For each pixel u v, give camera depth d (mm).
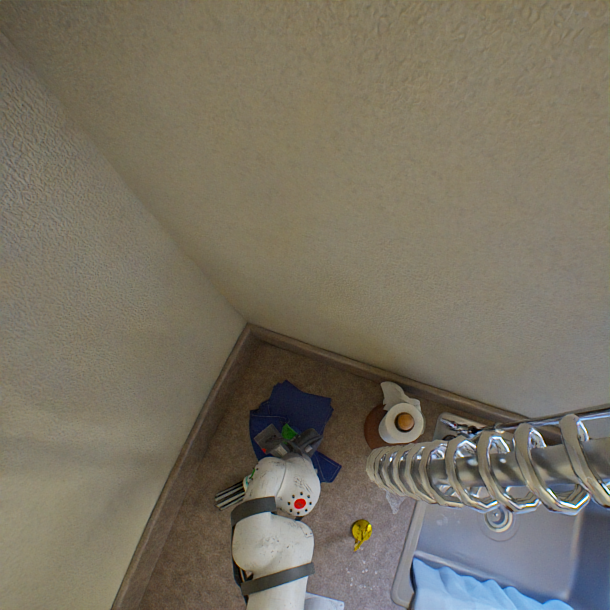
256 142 251
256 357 921
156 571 675
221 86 208
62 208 311
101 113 268
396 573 689
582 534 946
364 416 852
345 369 885
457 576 829
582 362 403
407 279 373
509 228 246
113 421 485
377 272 383
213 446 812
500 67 146
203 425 758
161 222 461
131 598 603
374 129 207
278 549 362
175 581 668
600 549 850
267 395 874
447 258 310
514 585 901
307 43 165
